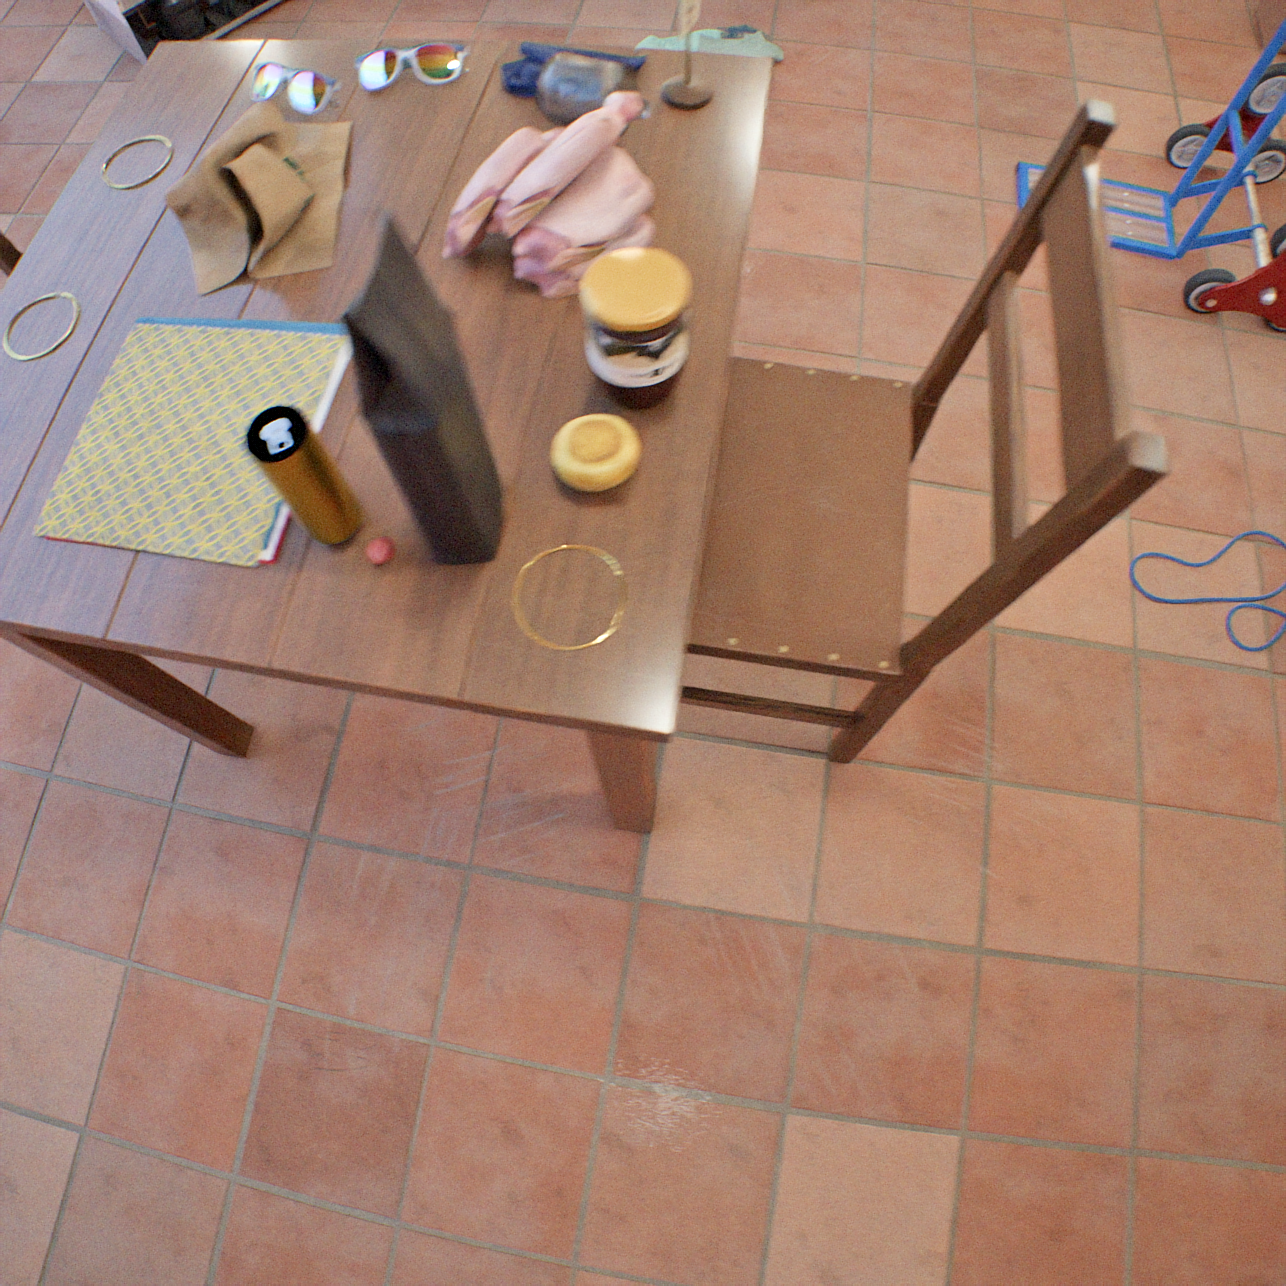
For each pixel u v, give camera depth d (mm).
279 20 2204
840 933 1294
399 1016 1271
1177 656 1428
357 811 1387
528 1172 1186
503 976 1289
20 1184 1187
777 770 1386
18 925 1332
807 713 1210
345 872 1353
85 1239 1158
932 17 2093
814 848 1340
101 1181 1187
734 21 2099
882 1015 1246
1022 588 729
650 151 865
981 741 1388
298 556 706
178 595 698
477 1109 1220
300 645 677
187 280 830
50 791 1415
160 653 695
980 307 902
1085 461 621
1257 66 1479
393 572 696
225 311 811
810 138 1914
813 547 1018
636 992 1273
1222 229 1788
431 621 679
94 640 697
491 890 1335
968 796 1357
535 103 904
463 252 792
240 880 1352
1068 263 691
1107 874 1302
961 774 1372
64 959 1311
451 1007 1275
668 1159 1186
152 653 700
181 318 811
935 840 1335
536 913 1321
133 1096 1233
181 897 1344
